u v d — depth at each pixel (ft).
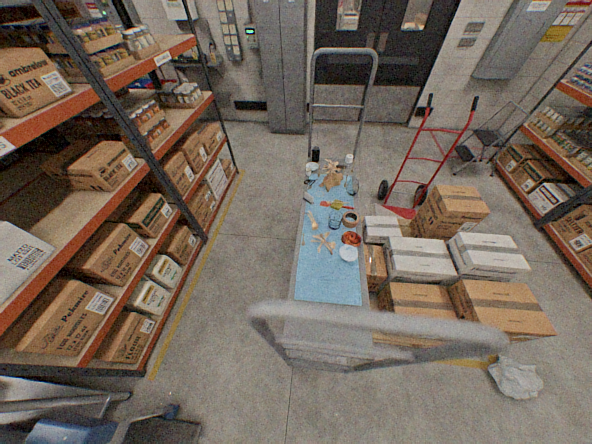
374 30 9.217
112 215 4.625
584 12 7.956
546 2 7.562
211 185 7.442
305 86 10.578
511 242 4.418
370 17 8.908
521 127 8.295
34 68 2.692
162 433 4.116
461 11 8.297
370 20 8.981
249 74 10.915
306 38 9.220
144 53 4.273
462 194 5.389
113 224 4.169
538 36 8.282
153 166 4.663
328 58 10.173
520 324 3.703
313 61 3.980
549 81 9.213
